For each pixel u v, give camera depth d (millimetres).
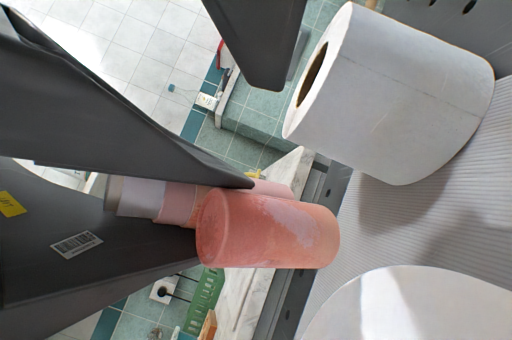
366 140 166
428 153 163
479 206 135
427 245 156
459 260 134
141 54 1203
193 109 1201
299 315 285
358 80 149
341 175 319
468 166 150
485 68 157
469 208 139
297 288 316
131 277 84
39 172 1090
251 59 85
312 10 1146
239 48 84
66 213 97
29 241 81
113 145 60
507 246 116
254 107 1059
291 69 1085
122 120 58
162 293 1031
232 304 613
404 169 177
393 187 208
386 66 147
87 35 1184
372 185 237
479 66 156
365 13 154
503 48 163
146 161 67
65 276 75
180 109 1194
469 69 153
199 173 81
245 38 83
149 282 91
